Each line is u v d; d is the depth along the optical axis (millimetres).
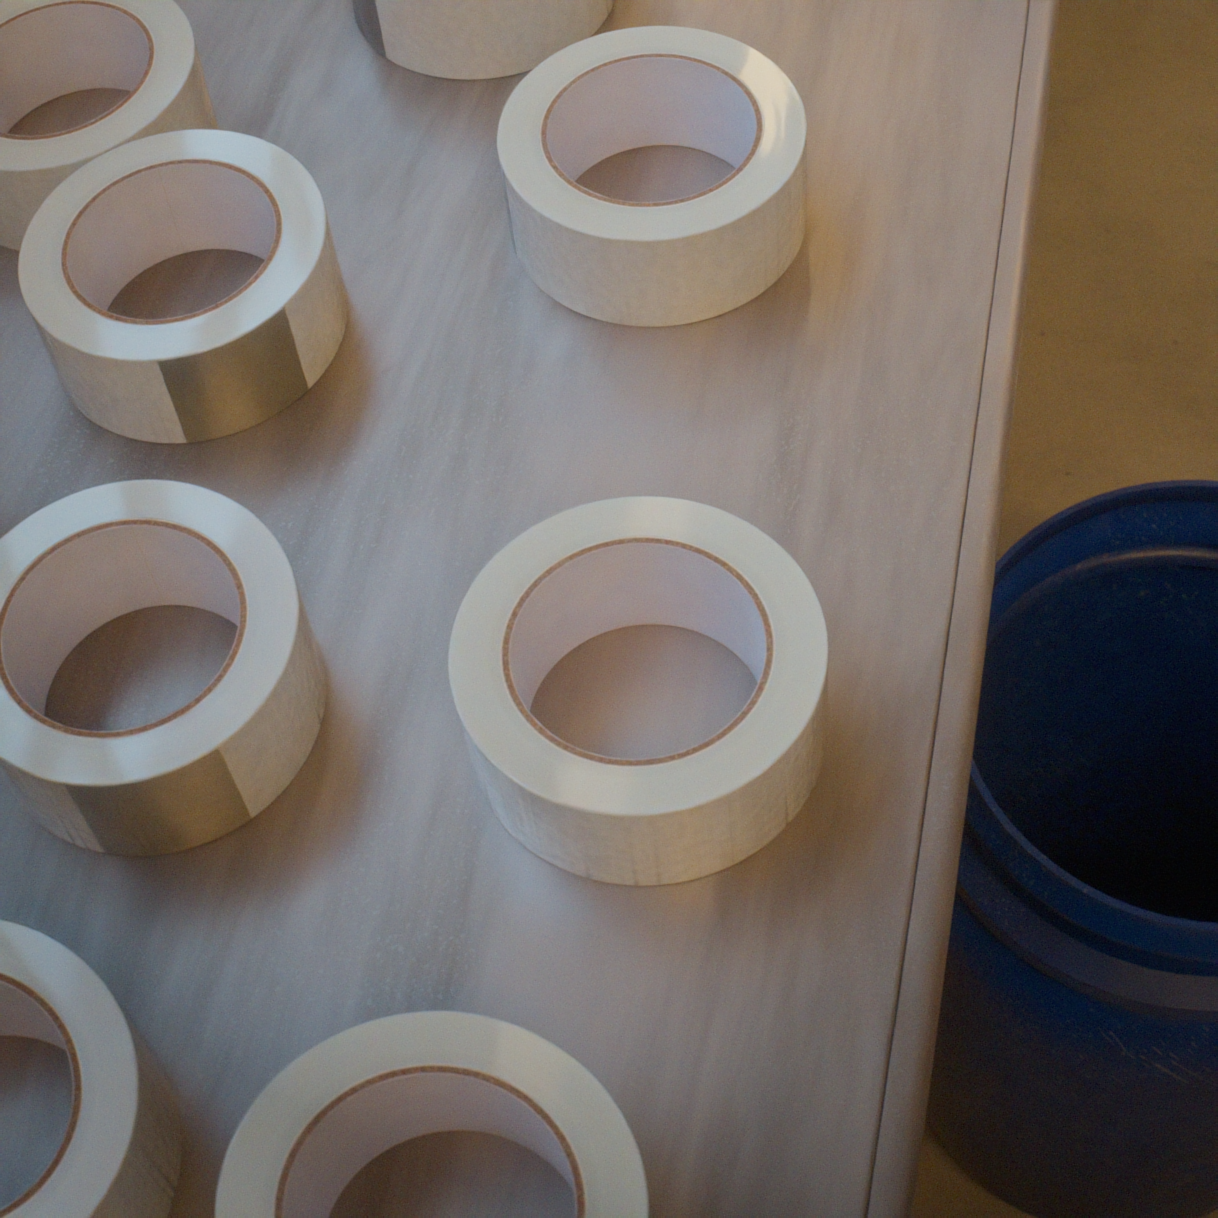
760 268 788
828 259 810
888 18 904
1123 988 1023
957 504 732
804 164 791
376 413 761
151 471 743
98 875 634
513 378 772
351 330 788
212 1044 597
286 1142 530
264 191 771
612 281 771
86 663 688
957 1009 1137
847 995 609
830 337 784
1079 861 1519
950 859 641
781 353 779
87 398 745
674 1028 602
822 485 738
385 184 840
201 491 678
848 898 631
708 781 607
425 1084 551
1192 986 1020
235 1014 603
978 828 1040
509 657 636
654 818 601
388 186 839
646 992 610
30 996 557
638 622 698
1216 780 1433
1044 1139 1179
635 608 691
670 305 779
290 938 621
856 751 666
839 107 867
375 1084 543
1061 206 2018
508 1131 572
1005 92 872
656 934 623
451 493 737
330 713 676
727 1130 581
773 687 628
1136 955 1019
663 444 751
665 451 749
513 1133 571
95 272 781
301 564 716
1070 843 1502
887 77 879
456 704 625
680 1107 585
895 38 895
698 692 682
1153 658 1343
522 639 655
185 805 623
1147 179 2041
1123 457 1815
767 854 642
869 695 680
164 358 717
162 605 704
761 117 795
